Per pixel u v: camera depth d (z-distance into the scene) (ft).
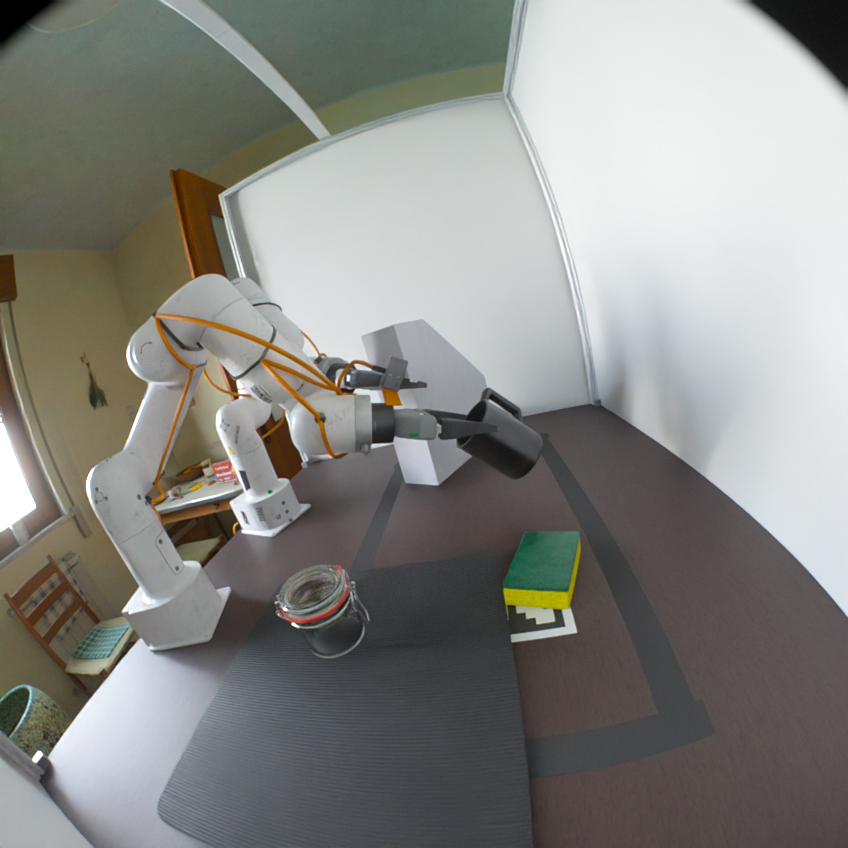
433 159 2.213
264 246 2.772
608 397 2.593
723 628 0.685
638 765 0.495
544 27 0.676
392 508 2.121
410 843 0.489
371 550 1.740
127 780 0.653
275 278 2.909
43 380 4.121
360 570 1.601
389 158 2.256
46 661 3.325
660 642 0.764
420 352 2.046
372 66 2.938
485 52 2.686
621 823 0.389
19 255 2.987
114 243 5.249
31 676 2.922
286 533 2.216
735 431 1.042
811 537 0.618
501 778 0.593
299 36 1.877
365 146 2.216
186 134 3.184
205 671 1.164
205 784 0.669
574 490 1.685
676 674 0.652
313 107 3.778
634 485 1.534
